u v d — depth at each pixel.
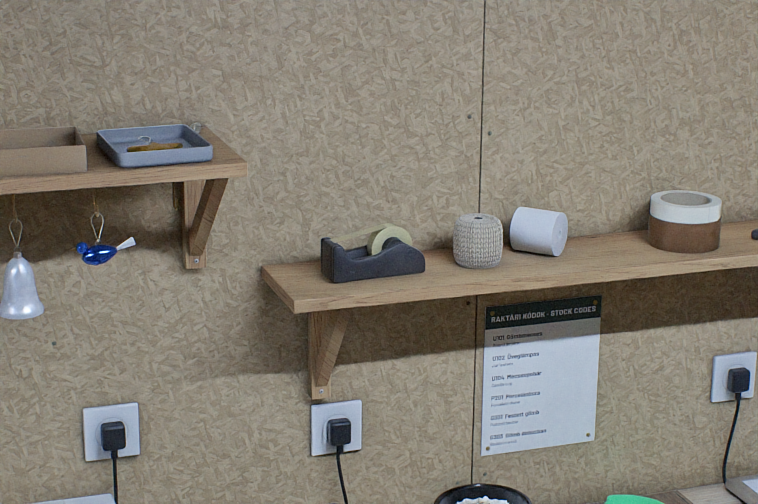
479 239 2.411
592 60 2.534
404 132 2.461
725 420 2.816
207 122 2.353
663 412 2.767
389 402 2.584
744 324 2.773
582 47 2.521
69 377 2.392
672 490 2.820
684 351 2.747
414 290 2.338
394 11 2.401
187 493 2.510
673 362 2.745
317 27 2.368
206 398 2.475
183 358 2.444
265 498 2.558
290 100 2.386
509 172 2.540
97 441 2.425
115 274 2.371
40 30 2.236
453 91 2.469
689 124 2.625
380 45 2.409
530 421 2.680
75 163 2.070
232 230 2.413
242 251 2.427
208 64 2.329
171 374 2.445
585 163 2.581
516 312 2.612
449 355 2.596
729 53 2.613
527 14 2.474
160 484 2.490
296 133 2.404
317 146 2.420
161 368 2.437
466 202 2.530
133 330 2.405
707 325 2.747
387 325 2.544
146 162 2.099
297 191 2.430
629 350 2.709
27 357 2.362
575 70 2.528
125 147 2.195
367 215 2.479
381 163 2.463
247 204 2.409
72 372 2.391
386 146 2.458
